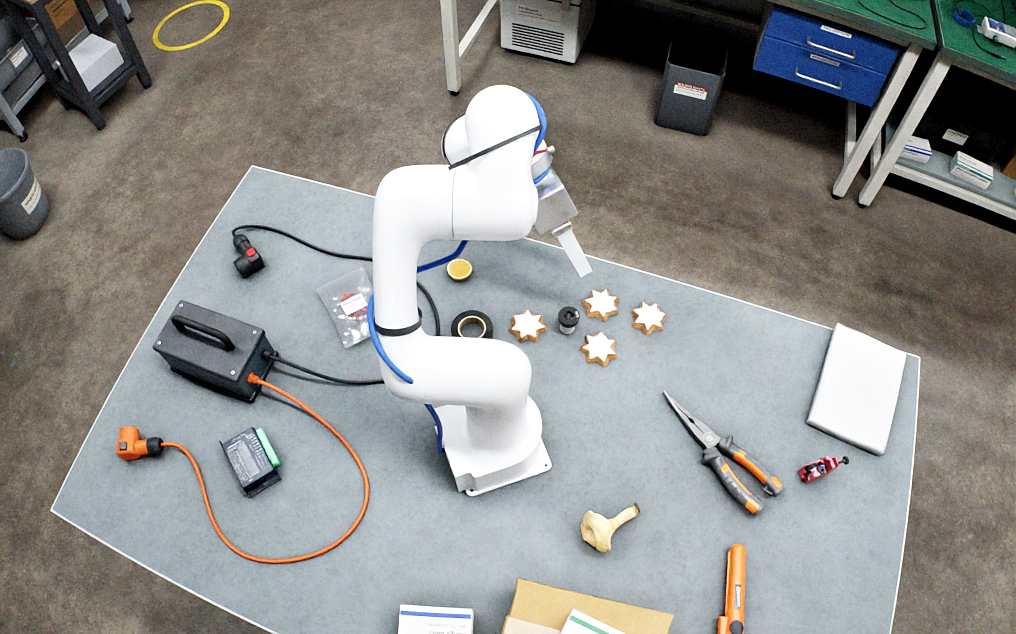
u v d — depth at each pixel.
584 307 1.147
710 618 0.902
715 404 1.063
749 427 1.044
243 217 1.238
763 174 2.328
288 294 1.155
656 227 2.203
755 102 2.512
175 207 2.242
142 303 2.050
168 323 1.029
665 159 2.350
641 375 1.087
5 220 2.052
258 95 2.515
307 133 2.405
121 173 2.330
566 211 0.958
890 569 0.927
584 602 0.814
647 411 1.057
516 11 2.417
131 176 2.320
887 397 1.046
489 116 0.694
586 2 2.403
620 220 2.215
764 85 2.564
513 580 0.931
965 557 1.663
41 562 1.625
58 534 1.670
